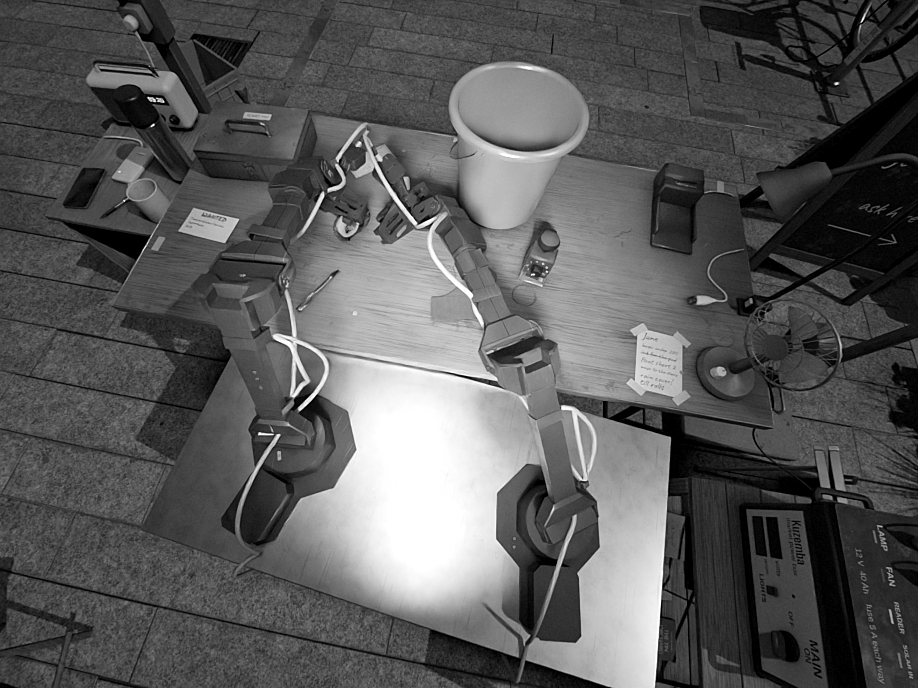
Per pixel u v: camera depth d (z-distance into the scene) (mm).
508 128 938
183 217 954
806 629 668
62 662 1123
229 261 508
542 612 581
